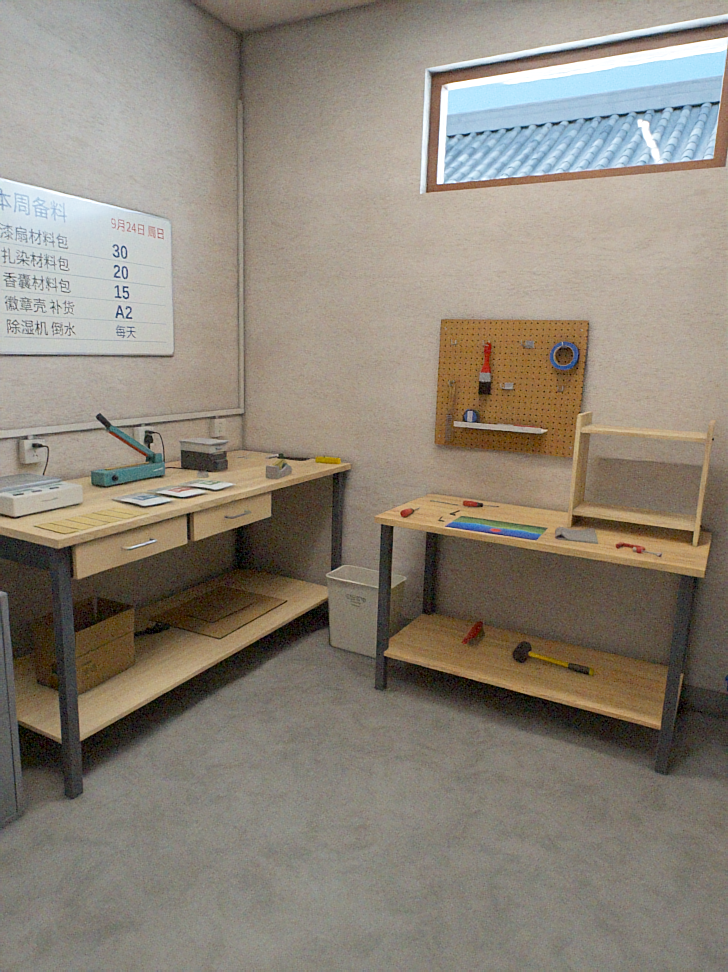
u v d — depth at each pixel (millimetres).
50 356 2620
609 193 2634
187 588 3471
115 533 2129
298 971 1573
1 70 2320
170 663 2634
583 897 1815
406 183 3023
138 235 2899
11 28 2331
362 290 3213
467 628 3109
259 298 3504
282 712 2686
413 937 1674
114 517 2193
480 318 2960
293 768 2331
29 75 2408
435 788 2248
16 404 2522
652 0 2463
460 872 1889
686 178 2502
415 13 2882
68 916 1703
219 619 3047
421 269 3054
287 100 3241
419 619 3196
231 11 3080
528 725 2649
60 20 2484
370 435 3319
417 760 2399
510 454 2995
